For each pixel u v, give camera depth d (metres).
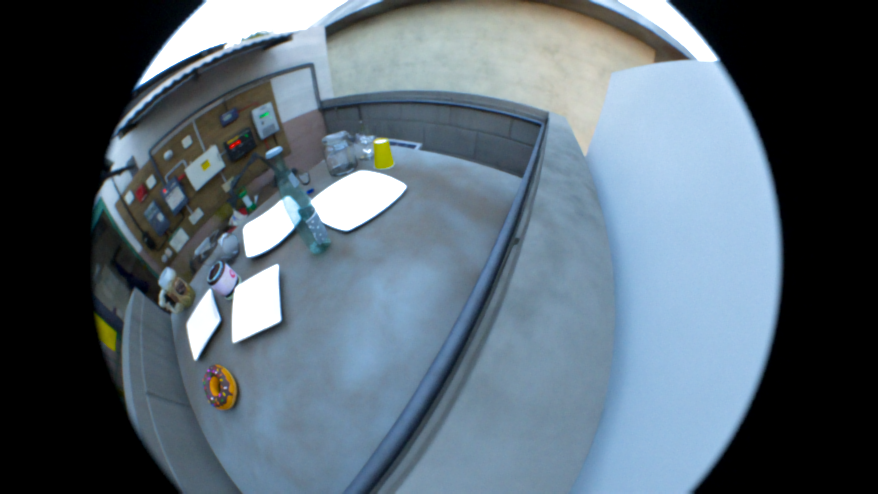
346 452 0.172
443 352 0.188
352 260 0.382
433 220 0.456
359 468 0.158
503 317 0.128
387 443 0.127
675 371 0.057
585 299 0.135
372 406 0.223
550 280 0.147
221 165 0.889
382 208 0.463
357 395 0.231
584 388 0.092
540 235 0.178
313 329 0.289
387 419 0.213
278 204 0.490
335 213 0.447
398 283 0.352
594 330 0.117
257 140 1.157
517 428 0.082
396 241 0.414
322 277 0.355
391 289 0.344
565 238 0.178
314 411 0.205
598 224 0.197
